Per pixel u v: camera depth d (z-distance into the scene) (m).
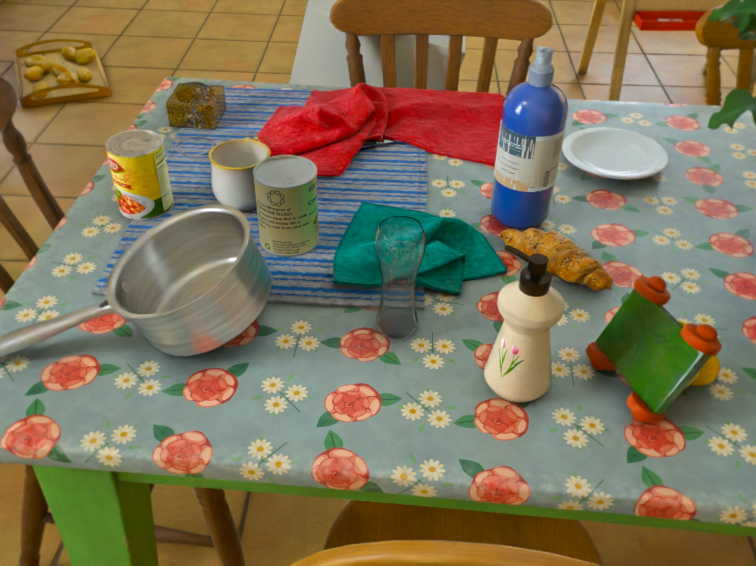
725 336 0.940
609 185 1.208
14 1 3.935
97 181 1.189
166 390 0.853
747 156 1.285
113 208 1.132
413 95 1.394
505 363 0.821
